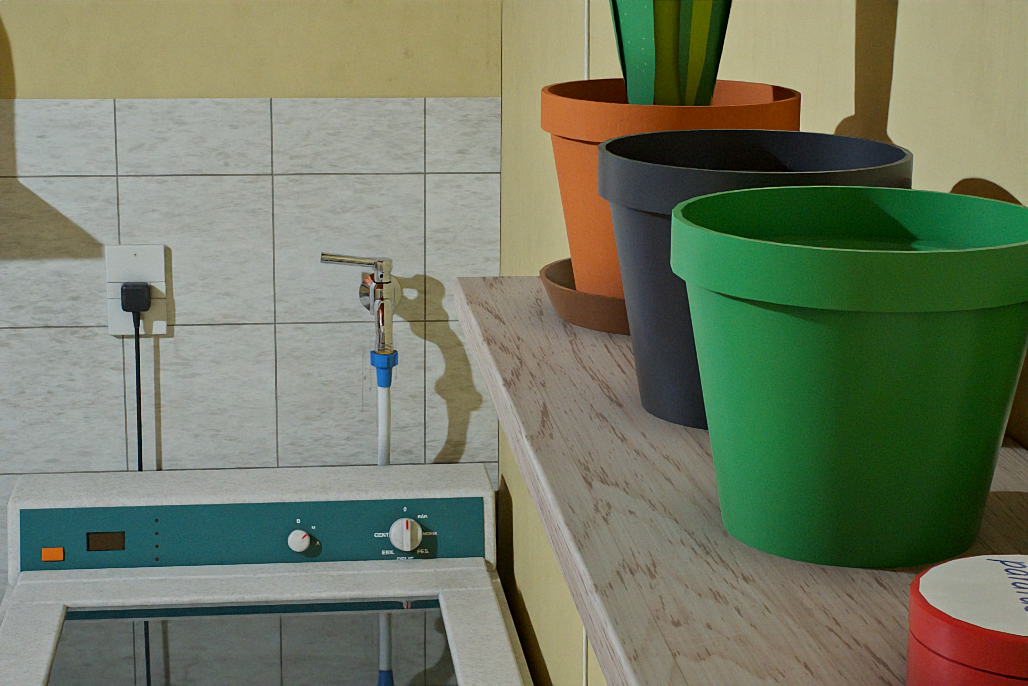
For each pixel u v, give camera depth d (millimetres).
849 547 663
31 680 2160
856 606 631
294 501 2551
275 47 2603
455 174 2665
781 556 675
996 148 840
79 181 2610
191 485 2583
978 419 656
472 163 2665
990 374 651
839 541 663
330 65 2616
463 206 2677
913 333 632
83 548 2516
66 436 2686
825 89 1098
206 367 2687
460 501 2573
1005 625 535
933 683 547
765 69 1231
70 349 2660
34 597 2401
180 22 2581
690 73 986
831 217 745
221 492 2556
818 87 1112
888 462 650
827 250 623
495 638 2289
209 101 2606
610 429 824
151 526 2527
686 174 783
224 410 2703
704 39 981
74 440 2689
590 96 1060
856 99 1040
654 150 886
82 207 2619
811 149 890
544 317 1023
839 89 1071
